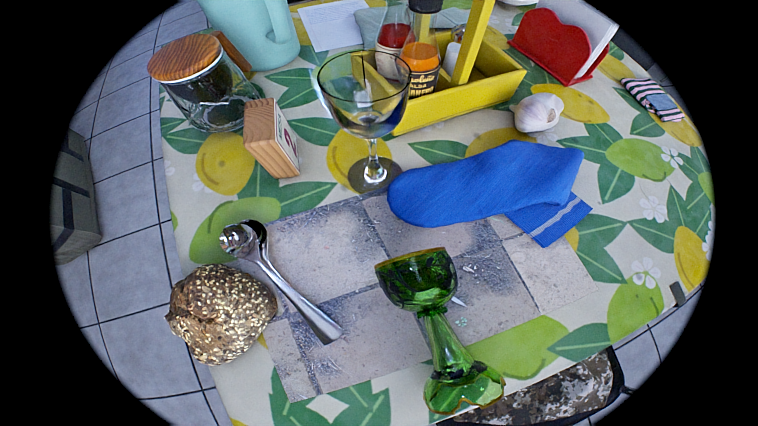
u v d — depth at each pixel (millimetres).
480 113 370
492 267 292
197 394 863
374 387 252
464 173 321
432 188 318
